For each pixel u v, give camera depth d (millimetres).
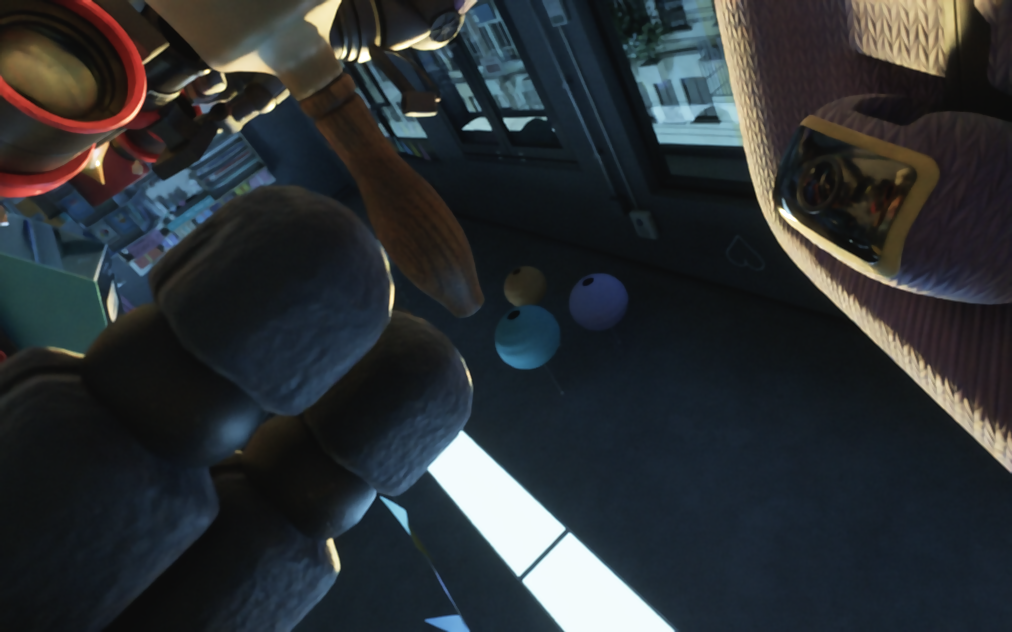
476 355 3815
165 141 381
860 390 2332
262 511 56
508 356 2841
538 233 4488
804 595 1887
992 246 208
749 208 2542
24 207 4938
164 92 347
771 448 2330
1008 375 256
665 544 2243
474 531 2734
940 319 293
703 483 2359
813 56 324
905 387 2251
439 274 197
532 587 2363
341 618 2719
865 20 282
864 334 2500
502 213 4780
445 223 193
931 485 1950
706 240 2923
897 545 1866
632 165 2981
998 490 1848
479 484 2930
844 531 1972
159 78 334
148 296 7621
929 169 207
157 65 326
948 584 1729
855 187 228
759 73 353
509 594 2400
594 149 3077
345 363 52
